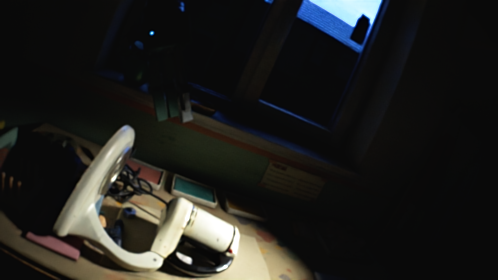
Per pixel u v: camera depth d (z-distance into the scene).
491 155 1.387
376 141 1.151
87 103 0.895
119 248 0.476
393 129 1.150
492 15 1.042
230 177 1.078
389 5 1.128
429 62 1.087
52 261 0.398
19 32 0.745
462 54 1.111
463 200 1.372
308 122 1.234
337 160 1.261
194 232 0.592
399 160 1.208
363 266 0.910
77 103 0.886
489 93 1.228
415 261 1.504
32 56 0.791
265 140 1.025
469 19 1.059
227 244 0.613
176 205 0.594
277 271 0.714
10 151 0.483
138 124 0.955
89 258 0.464
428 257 1.389
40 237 0.419
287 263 0.770
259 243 0.818
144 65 0.908
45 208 0.498
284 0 1.075
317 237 0.997
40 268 0.381
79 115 0.901
